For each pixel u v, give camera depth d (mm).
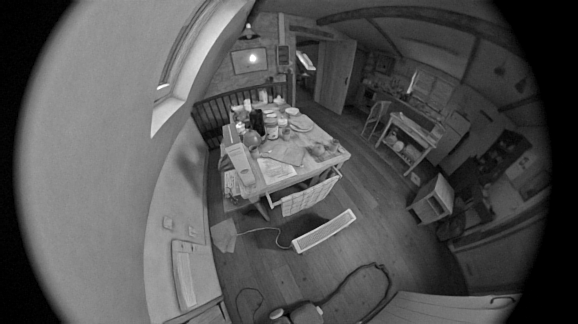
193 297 339
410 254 682
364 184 1385
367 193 1293
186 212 821
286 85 1687
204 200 1235
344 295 610
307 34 1608
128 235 172
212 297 468
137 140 232
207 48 537
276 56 1879
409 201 1119
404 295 354
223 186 926
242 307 574
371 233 966
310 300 625
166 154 719
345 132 2222
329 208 1214
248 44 1505
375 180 1413
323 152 655
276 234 1061
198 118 2231
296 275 794
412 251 694
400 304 299
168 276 324
